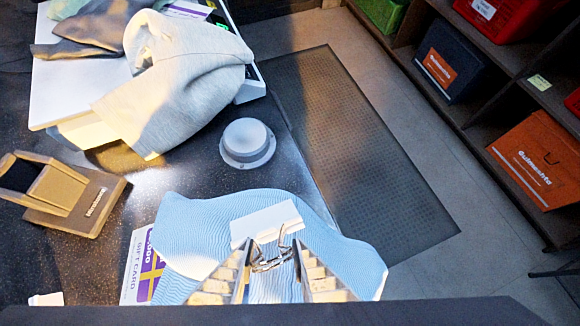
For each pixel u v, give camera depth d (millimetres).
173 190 373
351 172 1383
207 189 375
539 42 1192
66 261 324
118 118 340
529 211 1202
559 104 1008
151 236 291
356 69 1763
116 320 57
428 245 1208
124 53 371
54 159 300
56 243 334
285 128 429
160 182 379
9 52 506
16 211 353
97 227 331
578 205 1217
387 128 1526
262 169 392
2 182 289
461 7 1252
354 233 1229
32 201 283
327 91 1656
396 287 1123
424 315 61
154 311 61
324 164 1403
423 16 1557
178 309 62
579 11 1070
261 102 455
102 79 351
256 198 301
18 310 59
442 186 1359
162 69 330
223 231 232
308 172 391
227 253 204
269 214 191
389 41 1763
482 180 1380
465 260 1182
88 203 343
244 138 385
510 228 1257
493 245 1216
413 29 1624
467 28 1227
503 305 64
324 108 1589
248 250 134
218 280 104
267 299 183
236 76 374
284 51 1835
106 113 330
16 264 321
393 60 1809
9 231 340
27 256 325
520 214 1292
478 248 1209
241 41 424
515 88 1159
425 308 63
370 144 1470
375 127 1528
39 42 386
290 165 396
